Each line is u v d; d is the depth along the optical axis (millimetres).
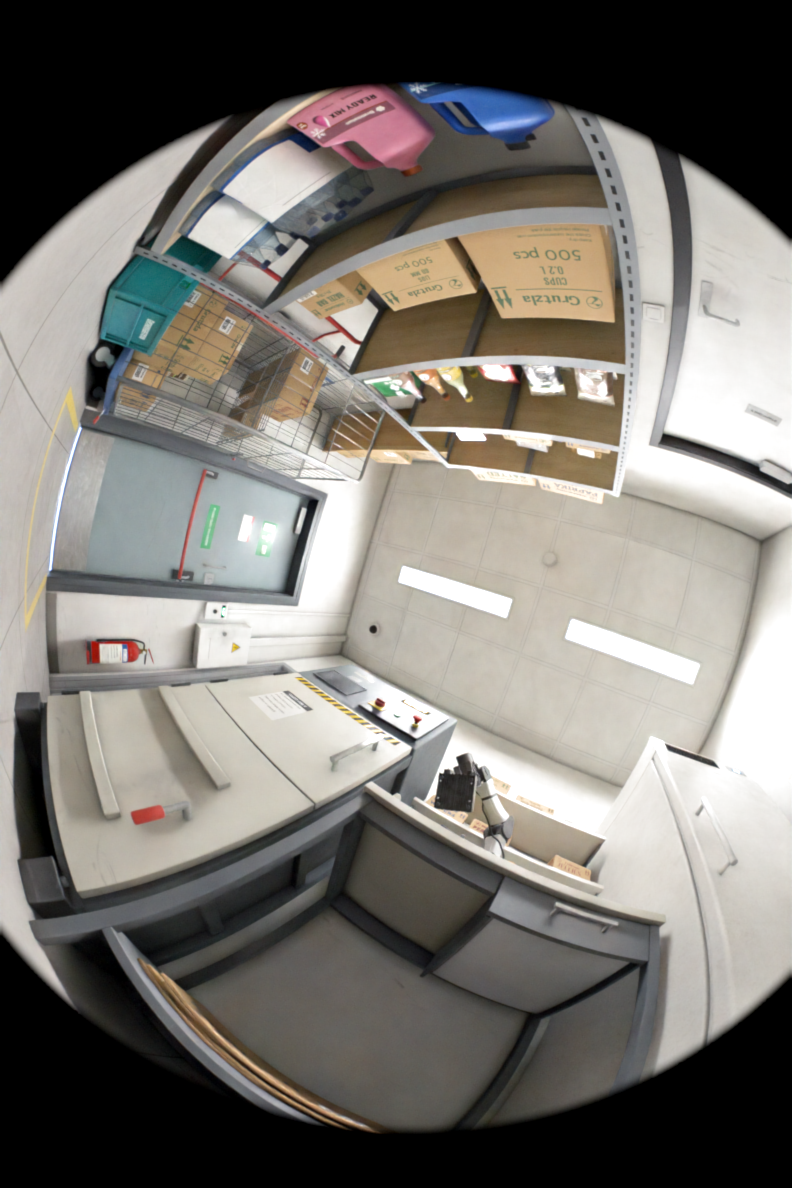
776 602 1159
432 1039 271
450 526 2911
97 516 1238
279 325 689
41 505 593
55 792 277
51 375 237
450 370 907
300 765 807
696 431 1045
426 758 1247
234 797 589
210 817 498
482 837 1007
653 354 723
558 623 2382
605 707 2139
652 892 479
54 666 1062
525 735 2461
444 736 1354
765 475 896
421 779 1301
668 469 1460
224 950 421
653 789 910
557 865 901
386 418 2079
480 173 231
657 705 1913
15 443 206
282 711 1058
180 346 756
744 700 1301
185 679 1905
